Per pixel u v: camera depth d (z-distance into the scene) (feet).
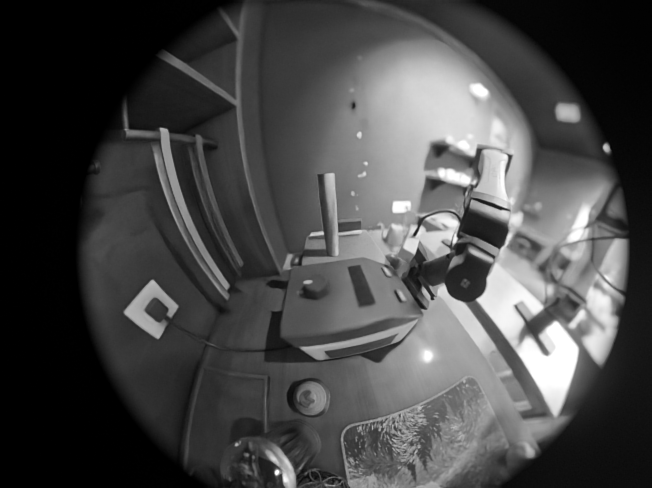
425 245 1.749
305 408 0.321
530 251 4.946
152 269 0.265
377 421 0.344
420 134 2.329
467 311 3.440
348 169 2.613
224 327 0.720
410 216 3.684
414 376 0.539
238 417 0.235
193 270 0.625
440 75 1.270
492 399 0.249
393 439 0.248
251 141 1.433
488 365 0.440
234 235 0.941
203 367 0.374
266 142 1.843
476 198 0.460
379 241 3.115
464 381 0.419
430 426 0.266
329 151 2.300
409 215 3.656
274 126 1.702
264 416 0.289
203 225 0.766
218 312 0.812
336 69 1.212
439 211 0.625
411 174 2.939
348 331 0.395
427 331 0.785
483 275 0.340
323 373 0.587
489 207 0.413
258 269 1.211
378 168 2.722
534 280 3.656
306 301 0.472
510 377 0.594
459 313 3.451
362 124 2.069
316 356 0.543
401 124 2.152
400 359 0.646
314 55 0.911
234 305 0.927
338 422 0.347
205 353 0.483
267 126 1.655
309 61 0.989
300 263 2.884
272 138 1.835
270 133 1.761
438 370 0.536
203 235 0.768
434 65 1.095
